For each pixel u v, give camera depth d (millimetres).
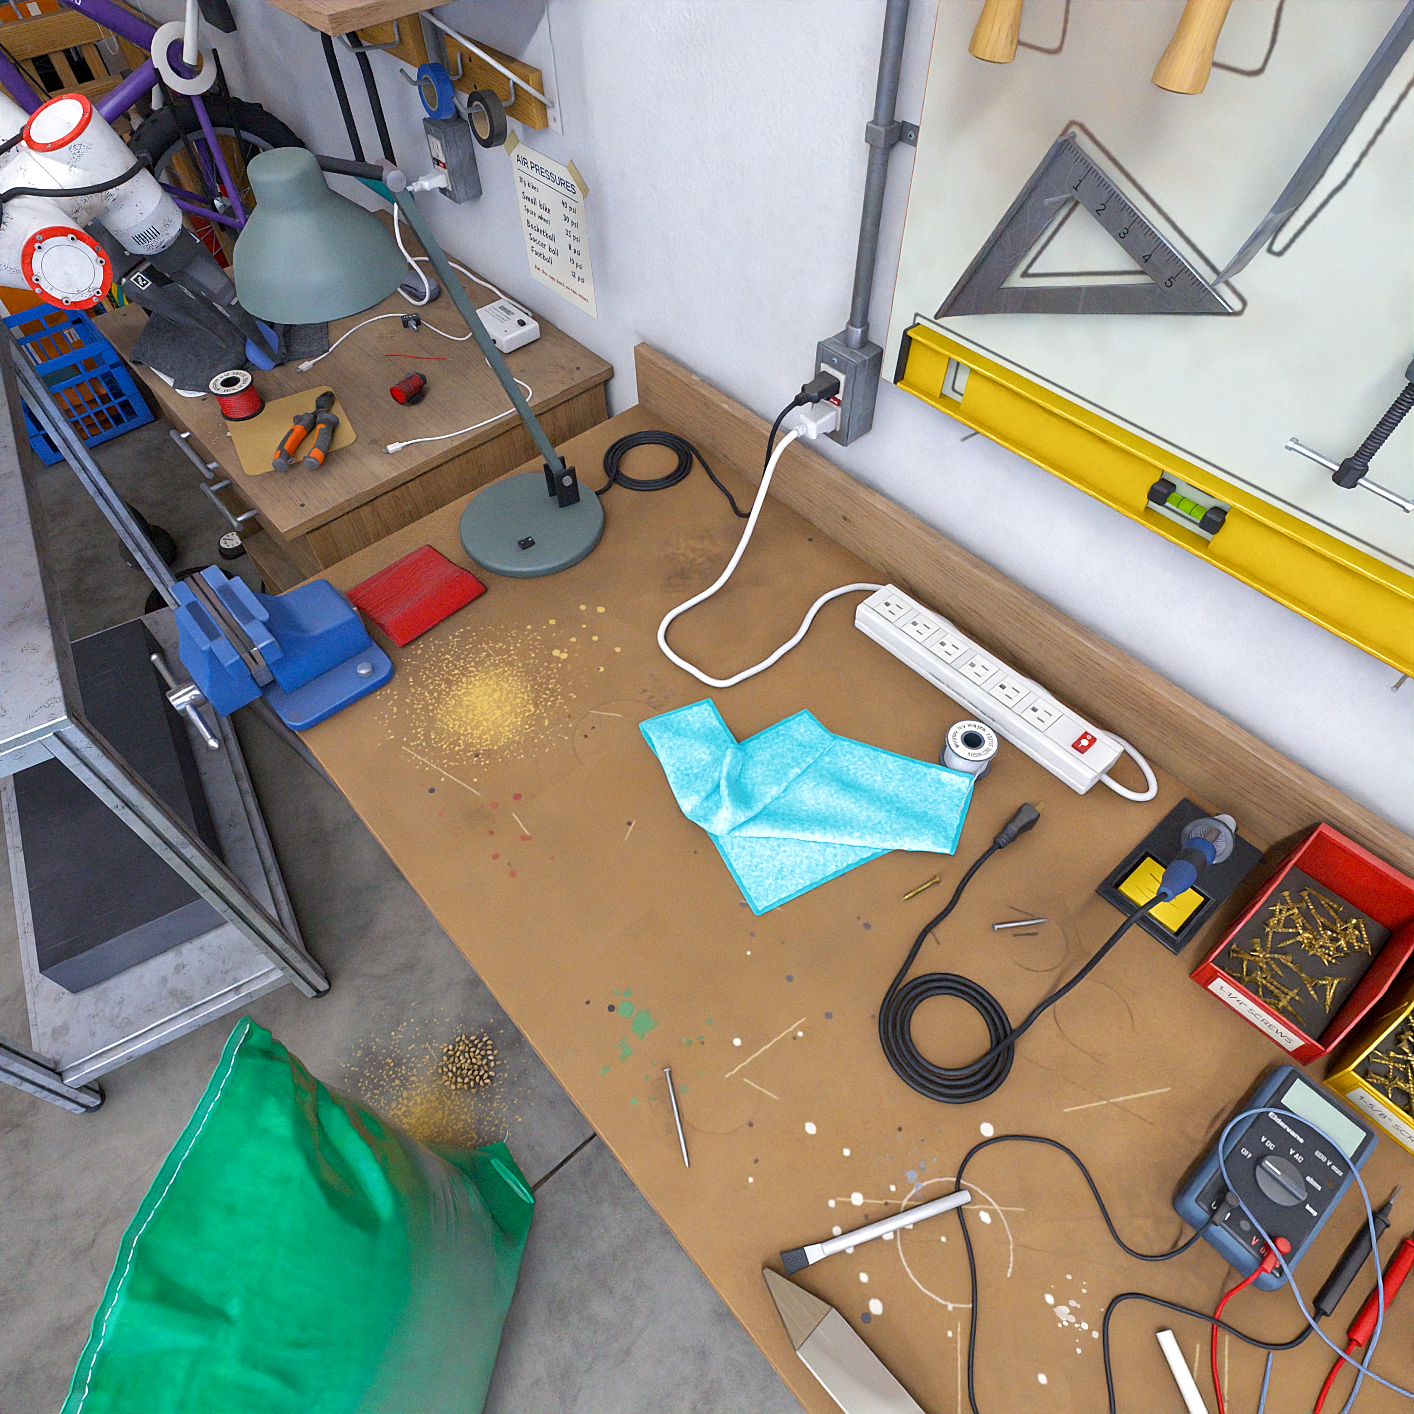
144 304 1179
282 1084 890
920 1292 671
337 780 952
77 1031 1559
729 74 915
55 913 1580
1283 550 714
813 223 937
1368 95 499
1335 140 514
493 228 1442
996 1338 653
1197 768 896
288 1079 898
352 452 1277
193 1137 812
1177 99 613
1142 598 879
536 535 1131
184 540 2511
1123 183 668
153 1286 756
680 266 1139
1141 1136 729
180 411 1346
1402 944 766
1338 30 532
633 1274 1454
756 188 971
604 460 1243
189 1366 769
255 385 1380
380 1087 1635
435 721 994
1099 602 922
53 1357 1409
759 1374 1373
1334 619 711
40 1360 1408
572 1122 1591
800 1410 1346
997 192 747
